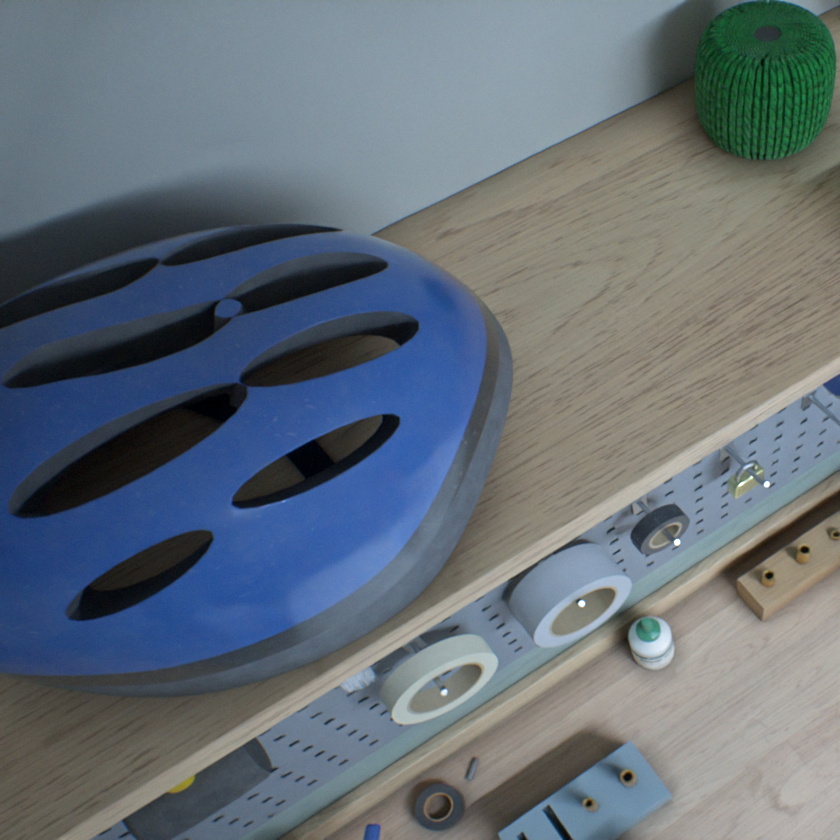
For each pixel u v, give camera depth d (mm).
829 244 546
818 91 536
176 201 465
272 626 393
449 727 1346
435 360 408
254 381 507
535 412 495
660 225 555
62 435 343
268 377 508
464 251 548
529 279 537
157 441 490
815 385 517
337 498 379
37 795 406
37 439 341
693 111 600
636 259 543
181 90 425
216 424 494
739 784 1368
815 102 540
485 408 438
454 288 440
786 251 544
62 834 398
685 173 575
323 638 418
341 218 534
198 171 460
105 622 361
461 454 426
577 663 1422
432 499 417
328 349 516
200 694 426
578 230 554
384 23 458
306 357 514
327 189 513
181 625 372
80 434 344
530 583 998
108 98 408
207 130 446
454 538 443
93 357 376
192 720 420
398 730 1166
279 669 424
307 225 430
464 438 425
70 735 418
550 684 1422
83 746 416
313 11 433
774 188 568
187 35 408
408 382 395
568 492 472
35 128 400
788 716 1413
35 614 352
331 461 479
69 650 368
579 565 1002
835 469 1521
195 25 407
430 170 546
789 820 1343
